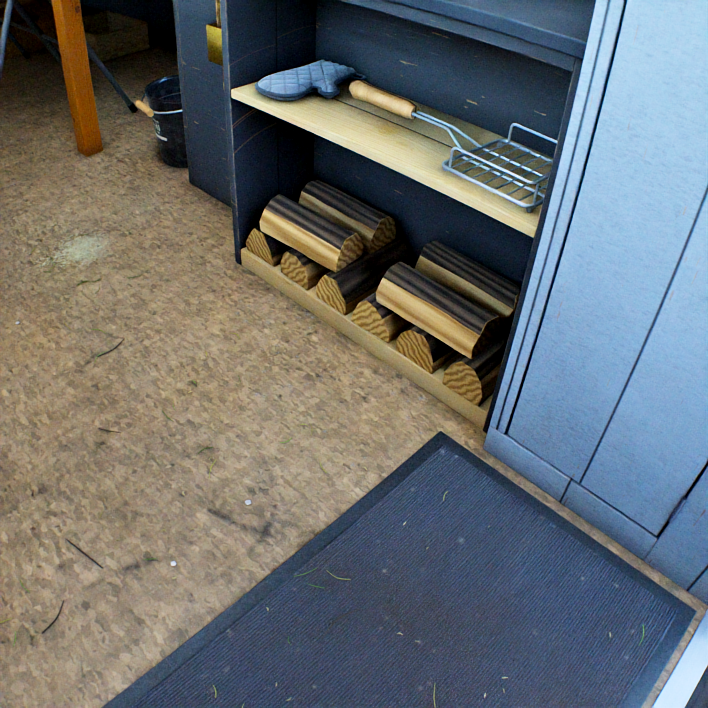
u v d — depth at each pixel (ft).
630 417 2.559
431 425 3.443
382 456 3.275
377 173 4.058
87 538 2.822
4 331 3.831
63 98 6.722
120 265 4.385
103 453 3.190
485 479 3.169
